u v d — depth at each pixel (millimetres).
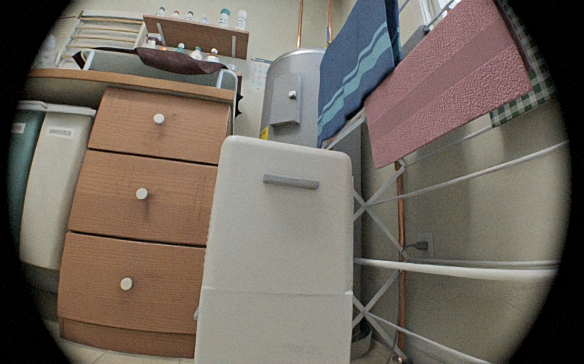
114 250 702
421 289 799
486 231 600
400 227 886
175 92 850
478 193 640
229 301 371
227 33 1419
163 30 1396
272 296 387
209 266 380
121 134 784
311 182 430
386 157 461
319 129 796
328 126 715
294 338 379
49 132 767
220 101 895
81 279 659
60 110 771
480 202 630
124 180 755
